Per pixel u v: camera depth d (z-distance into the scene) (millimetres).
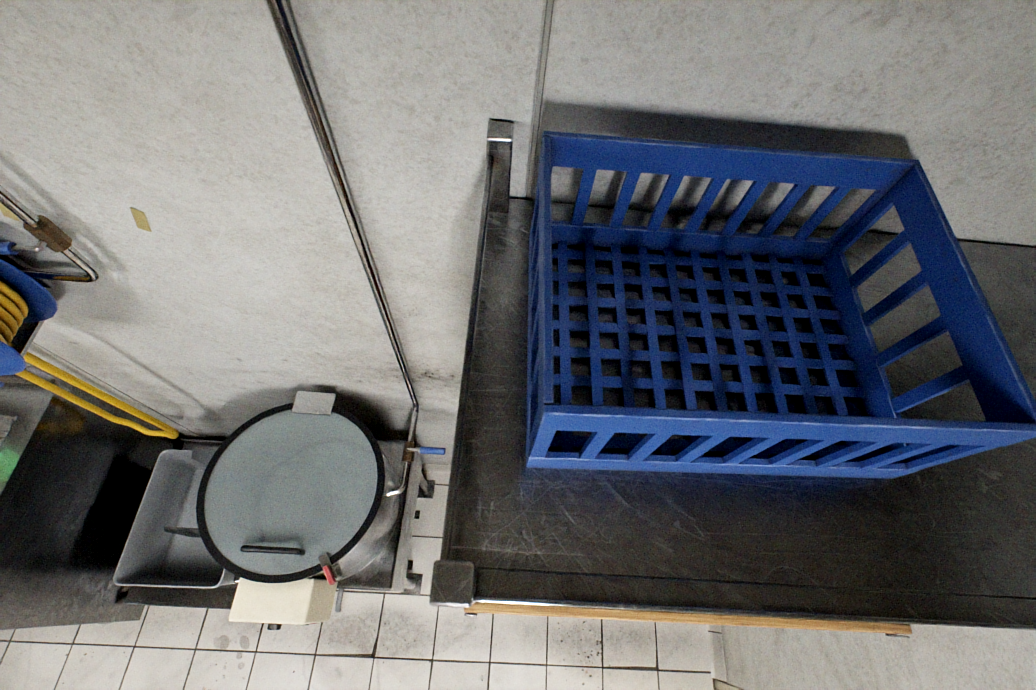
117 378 1376
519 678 1882
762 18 462
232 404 1530
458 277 862
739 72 510
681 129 574
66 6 482
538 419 403
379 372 1253
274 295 943
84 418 1441
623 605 435
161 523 1679
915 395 503
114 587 1610
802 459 537
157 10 481
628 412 363
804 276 641
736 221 600
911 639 1070
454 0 460
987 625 453
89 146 637
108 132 616
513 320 587
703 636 1998
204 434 1858
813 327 606
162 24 493
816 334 601
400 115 574
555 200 685
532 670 1897
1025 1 439
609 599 460
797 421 371
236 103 570
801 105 540
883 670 1138
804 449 438
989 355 429
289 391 1406
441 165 638
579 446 514
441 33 488
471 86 537
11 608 1263
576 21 472
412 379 1284
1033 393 600
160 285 931
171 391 1451
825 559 492
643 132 580
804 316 613
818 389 568
